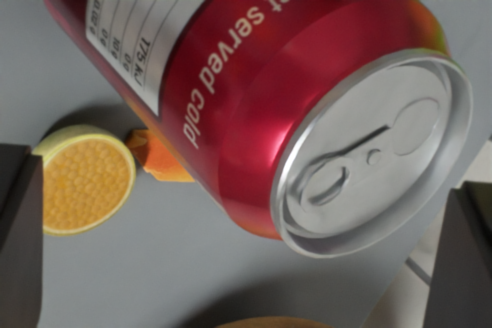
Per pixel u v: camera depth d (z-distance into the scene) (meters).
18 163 0.149
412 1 0.224
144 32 0.236
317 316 0.490
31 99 0.320
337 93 0.205
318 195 0.226
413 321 0.551
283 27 0.212
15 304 0.143
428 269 0.549
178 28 0.228
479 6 0.419
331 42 0.210
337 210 0.234
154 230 0.389
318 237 0.239
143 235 0.387
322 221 0.233
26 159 0.154
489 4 0.422
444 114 0.235
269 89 0.210
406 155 0.236
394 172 0.237
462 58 0.434
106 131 0.327
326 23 0.211
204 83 0.220
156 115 0.239
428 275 0.505
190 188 0.386
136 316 0.413
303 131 0.206
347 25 0.211
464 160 0.482
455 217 0.156
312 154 0.217
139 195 0.373
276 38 0.211
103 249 0.379
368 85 0.214
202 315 0.438
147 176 0.369
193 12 0.226
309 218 0.230
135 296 0.405
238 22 0.218
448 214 0.160
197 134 0.223
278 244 0.438
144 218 0.381
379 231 0.245
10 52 0.306
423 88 0.225
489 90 0.459
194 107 0.222
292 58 0.209
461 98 0.233
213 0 0.224
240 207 0.226
